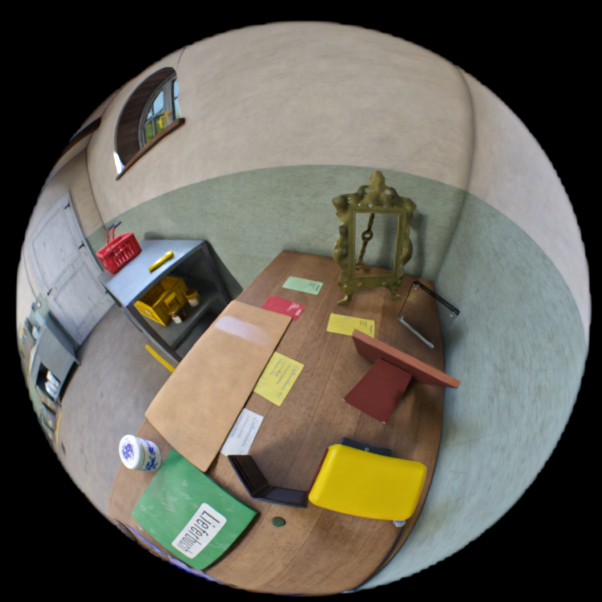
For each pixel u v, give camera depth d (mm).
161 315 892
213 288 1163
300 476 235
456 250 405
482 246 266
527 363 107
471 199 300
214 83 272
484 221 251
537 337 98
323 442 277
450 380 154
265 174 549
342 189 501
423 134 278
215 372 381
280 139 438
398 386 244
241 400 335
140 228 1139
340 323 466
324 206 567
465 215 344
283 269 653
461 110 150
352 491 107
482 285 262
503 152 108
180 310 930
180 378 365
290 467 247
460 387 259
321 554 112
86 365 1218
